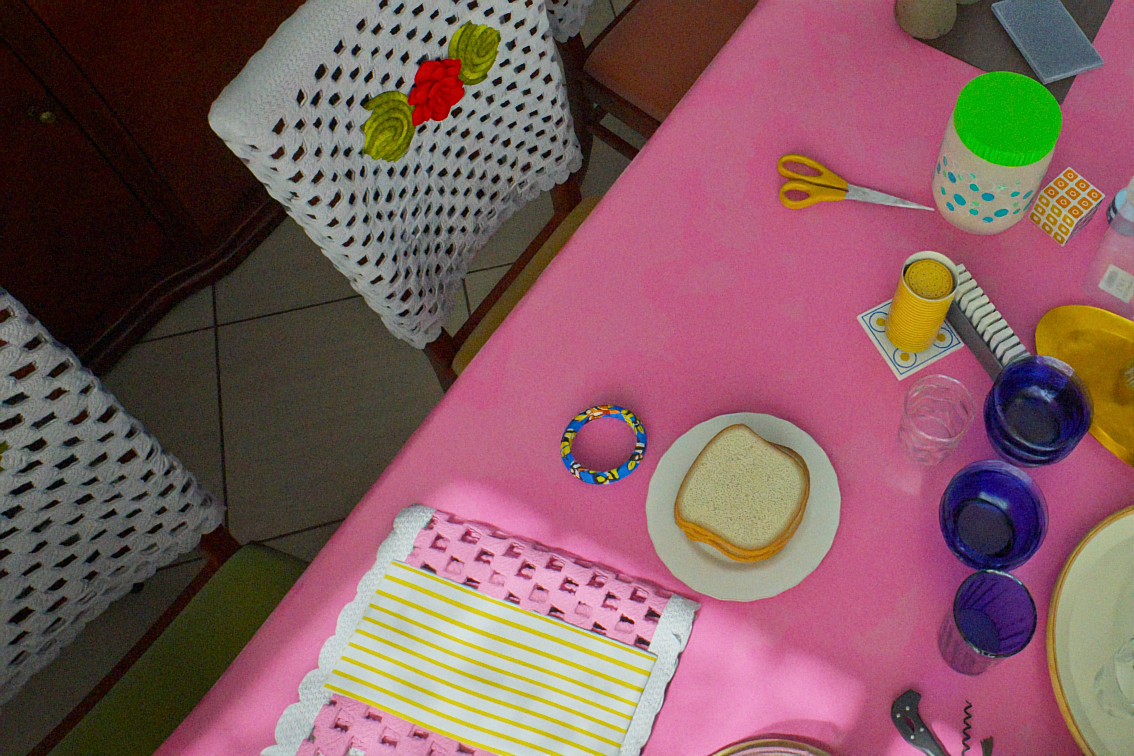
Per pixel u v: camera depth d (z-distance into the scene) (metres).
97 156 1.644
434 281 1.363
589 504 1.037
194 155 1.778
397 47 1.168
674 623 0.968
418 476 1.014
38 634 1.101
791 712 0.964
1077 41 1.469
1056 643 1.013
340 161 1.124
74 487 1.046
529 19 1.325
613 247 1.182
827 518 1.046
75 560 1.101
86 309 1.759
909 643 1.012
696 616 0.990
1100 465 1.141
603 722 0.919
